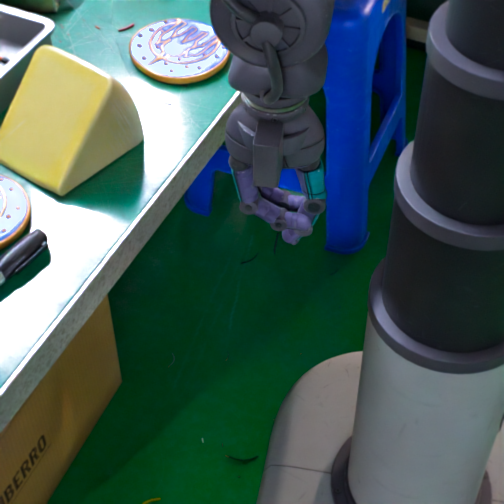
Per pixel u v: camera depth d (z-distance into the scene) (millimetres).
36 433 1354
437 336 876
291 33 490
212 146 811
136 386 1598
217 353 1642
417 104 2082
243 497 1464
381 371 948
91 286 690
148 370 1619
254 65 516
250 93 533
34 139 751
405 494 1055
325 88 1585
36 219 728
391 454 1017
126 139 768
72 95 738
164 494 1467
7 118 765
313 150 572
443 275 821
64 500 1461
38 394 1324
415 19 1995
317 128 568
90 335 1430
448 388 909
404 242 835
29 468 1364
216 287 1740
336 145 1648
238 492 1469
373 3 1532
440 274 821
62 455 1457
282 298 1723
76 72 738
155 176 759
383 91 1933
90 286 689
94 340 1449
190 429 1543
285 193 629
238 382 1603
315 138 569
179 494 1467
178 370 1619
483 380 905
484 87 689
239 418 1557
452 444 977
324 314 1698
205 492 1469
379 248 1803
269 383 1602
